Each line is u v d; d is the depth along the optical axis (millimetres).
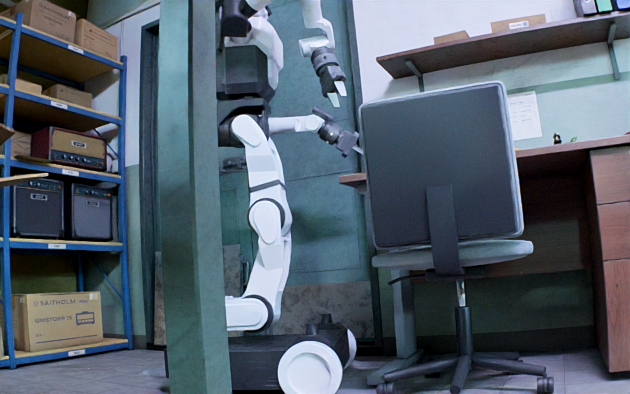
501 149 1340
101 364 2503
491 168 1351
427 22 2437
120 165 3193
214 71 466
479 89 1362
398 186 1451
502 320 2171
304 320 2705
